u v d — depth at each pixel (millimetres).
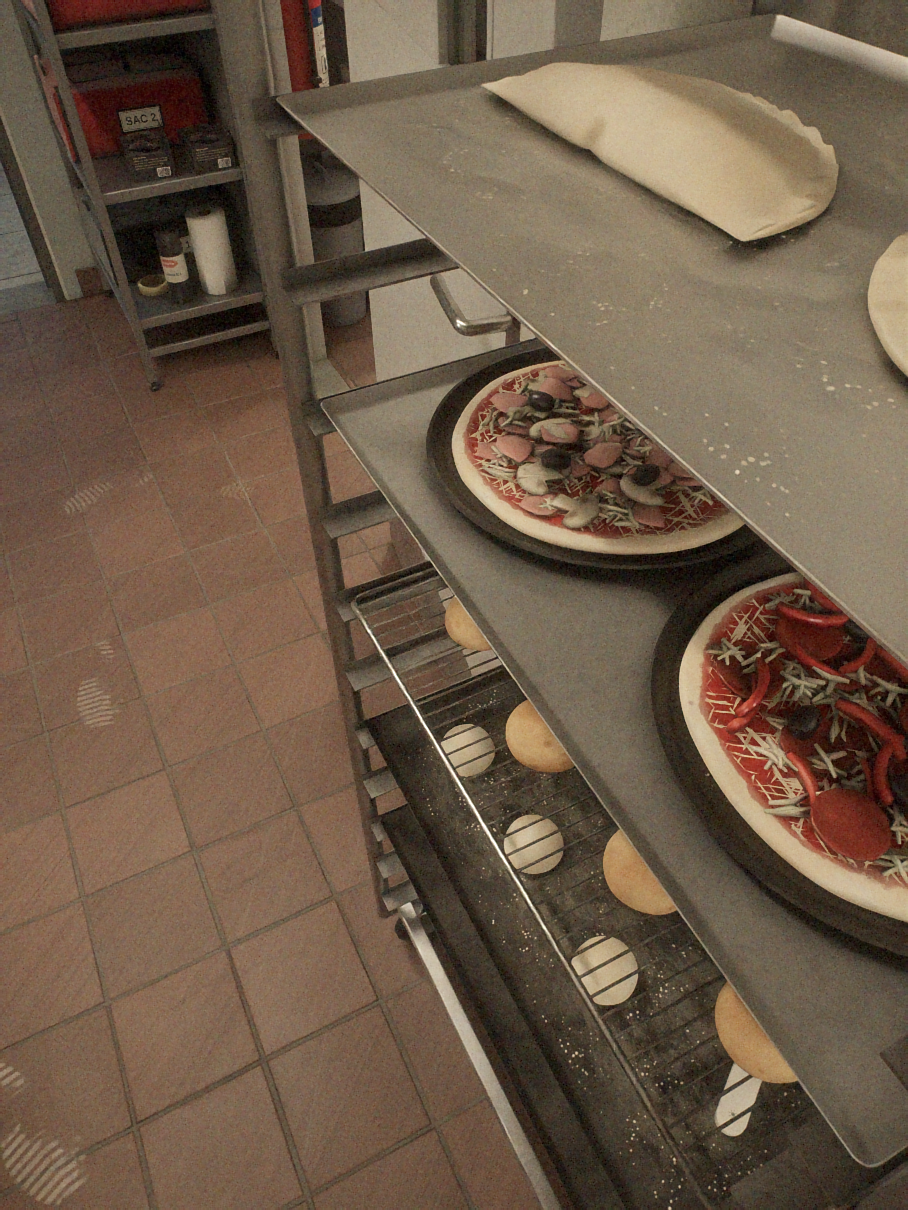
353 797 1725
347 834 1670
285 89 2256
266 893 1590
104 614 2069
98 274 3098
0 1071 1392
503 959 848
